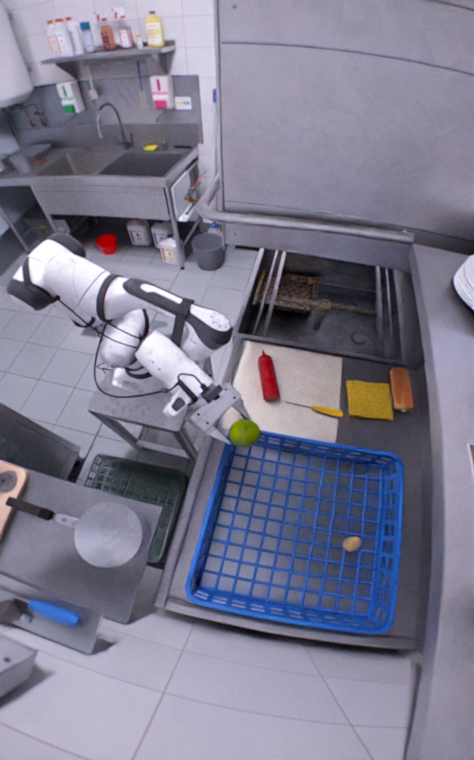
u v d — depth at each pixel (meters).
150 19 1.351
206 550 0.774
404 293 1.268
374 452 0.828
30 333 2.250
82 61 1.683
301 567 0.754
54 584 0.639
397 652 0.690
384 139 0.474
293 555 0.764
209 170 2.370
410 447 0.933
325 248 0.724
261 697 0.407
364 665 0.589
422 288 0.540
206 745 0.267
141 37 1.524
